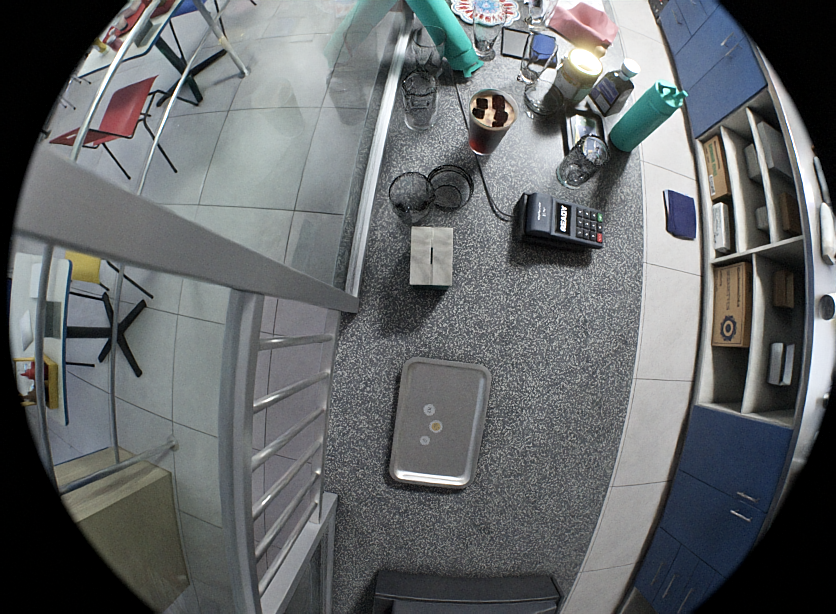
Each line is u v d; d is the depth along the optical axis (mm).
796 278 1218
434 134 761
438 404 713
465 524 693
